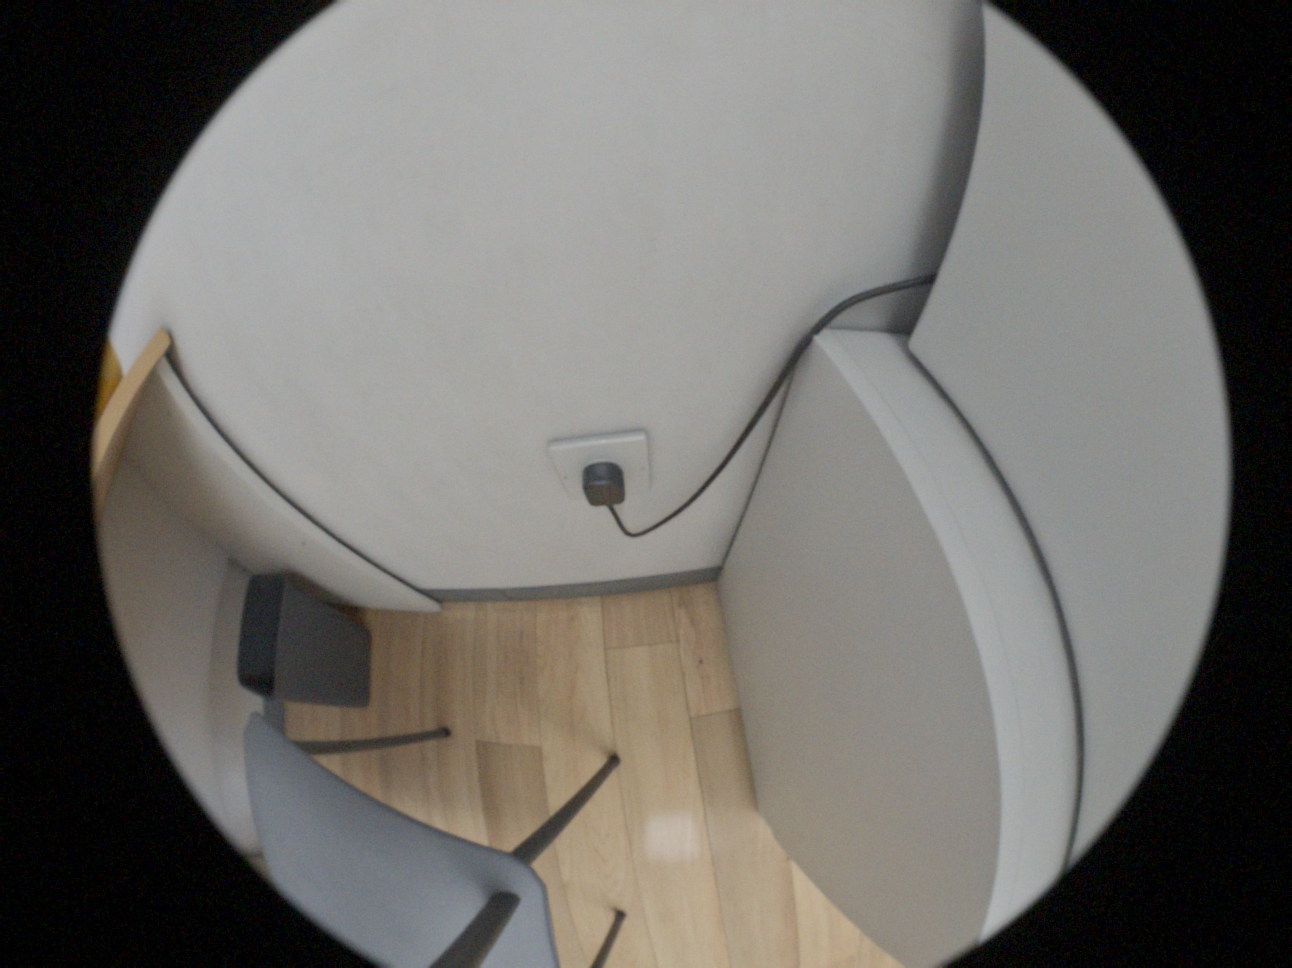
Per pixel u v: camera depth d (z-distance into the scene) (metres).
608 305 0.192
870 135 0.104
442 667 0.541
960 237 0.115
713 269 0.180
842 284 0.190
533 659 0.569
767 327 0.217
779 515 0.309
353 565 0.388
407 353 0.186
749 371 0.249
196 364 0.091
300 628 0.341
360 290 0.139
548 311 0.188
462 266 0.151
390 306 0.156
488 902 0.063
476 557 0.458
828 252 0.171
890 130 0.098
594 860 0.327
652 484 0.357
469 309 0.175
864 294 0.178
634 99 0.096
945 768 0.081
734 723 0.497
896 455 0.144
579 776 0.437
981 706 0.075
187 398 0.094
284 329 0.131
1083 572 0.068
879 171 0.122
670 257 0.171
